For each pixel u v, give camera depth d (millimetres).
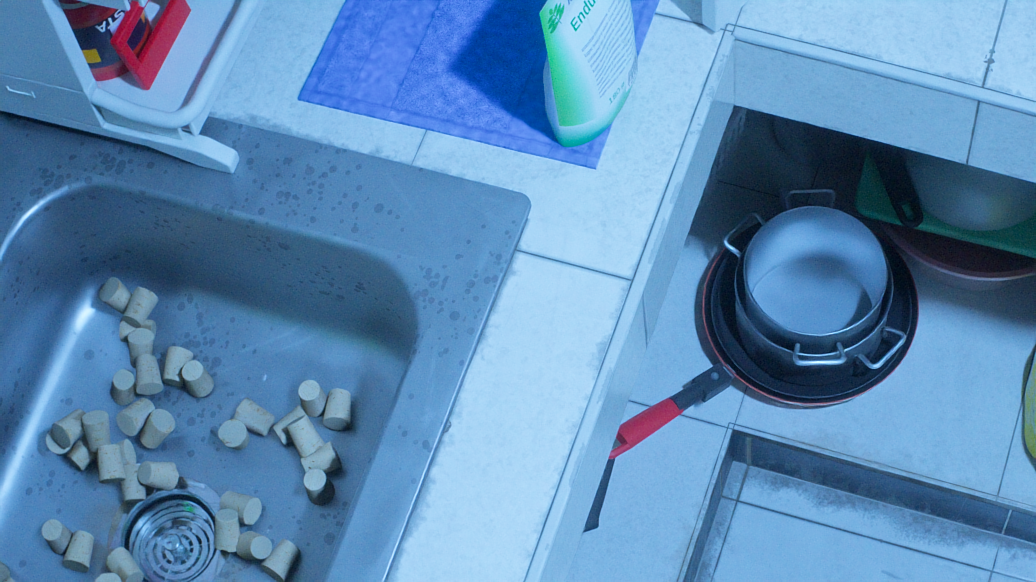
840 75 1609
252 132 1560
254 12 1567
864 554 2384
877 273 2322
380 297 1566
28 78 1492
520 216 1523
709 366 2382
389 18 1605
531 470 1439
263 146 1554
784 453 2367
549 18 1394
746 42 1606
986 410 2355
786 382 2361
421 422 1451
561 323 1489
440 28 1600
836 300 2392
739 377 2322
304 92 1576
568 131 1525
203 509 1605
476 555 1411
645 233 1521
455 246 1513
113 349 1638
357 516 1420
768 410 2357
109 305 1620
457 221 1522
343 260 1534
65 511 1577
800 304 2390
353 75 1582
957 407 2357
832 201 2314
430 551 1413
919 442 2338
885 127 1660
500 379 1470
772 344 2268
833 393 2332
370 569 1403
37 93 1511
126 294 1622
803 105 1667
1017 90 1575
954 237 2308
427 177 1539
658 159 1549
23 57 1461
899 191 2298
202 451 1600
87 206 1564
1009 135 1612
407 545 1415
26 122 1570
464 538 1417
